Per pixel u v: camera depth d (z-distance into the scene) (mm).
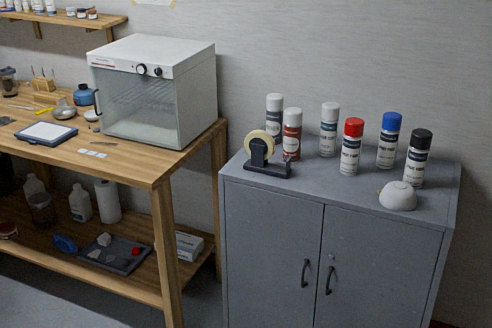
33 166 2687
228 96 2060
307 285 1769
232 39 1927
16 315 2284
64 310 2311
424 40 1628
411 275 1557
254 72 1954
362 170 1710
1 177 2688
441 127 1741
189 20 1968
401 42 1662
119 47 1838
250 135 1649
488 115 1654
